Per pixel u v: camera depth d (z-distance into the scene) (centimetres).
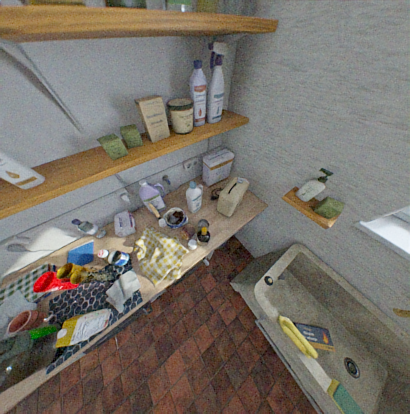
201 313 120.9
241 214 85.7
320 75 41.3
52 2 21.5
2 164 31.6
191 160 88.9
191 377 97.6
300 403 88.4
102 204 74.6
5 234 55.2
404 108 32.0
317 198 61.0
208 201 93.6
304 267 81.6
